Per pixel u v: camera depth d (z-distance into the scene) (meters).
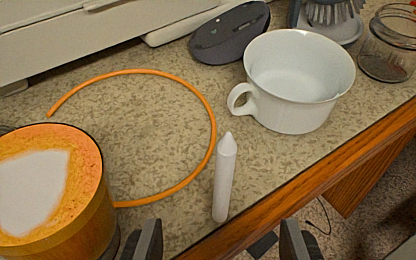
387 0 0.477
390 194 1.140
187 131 0.324
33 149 0.189
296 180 0.292
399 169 1.203
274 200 0.279
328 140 0.319
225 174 0.211
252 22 0.356
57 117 0.332
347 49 0.406
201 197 0.280
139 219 0.267
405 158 1.233
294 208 0.296
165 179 0.290
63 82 0.363
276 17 0.446
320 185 0.297
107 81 0.365
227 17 0.376
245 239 0.267
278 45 0.342
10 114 0.334
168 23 0.375
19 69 0.310
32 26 0.291
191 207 0.274
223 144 0.192
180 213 0.271
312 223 1.071
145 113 0.337
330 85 0.336
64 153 0.188
